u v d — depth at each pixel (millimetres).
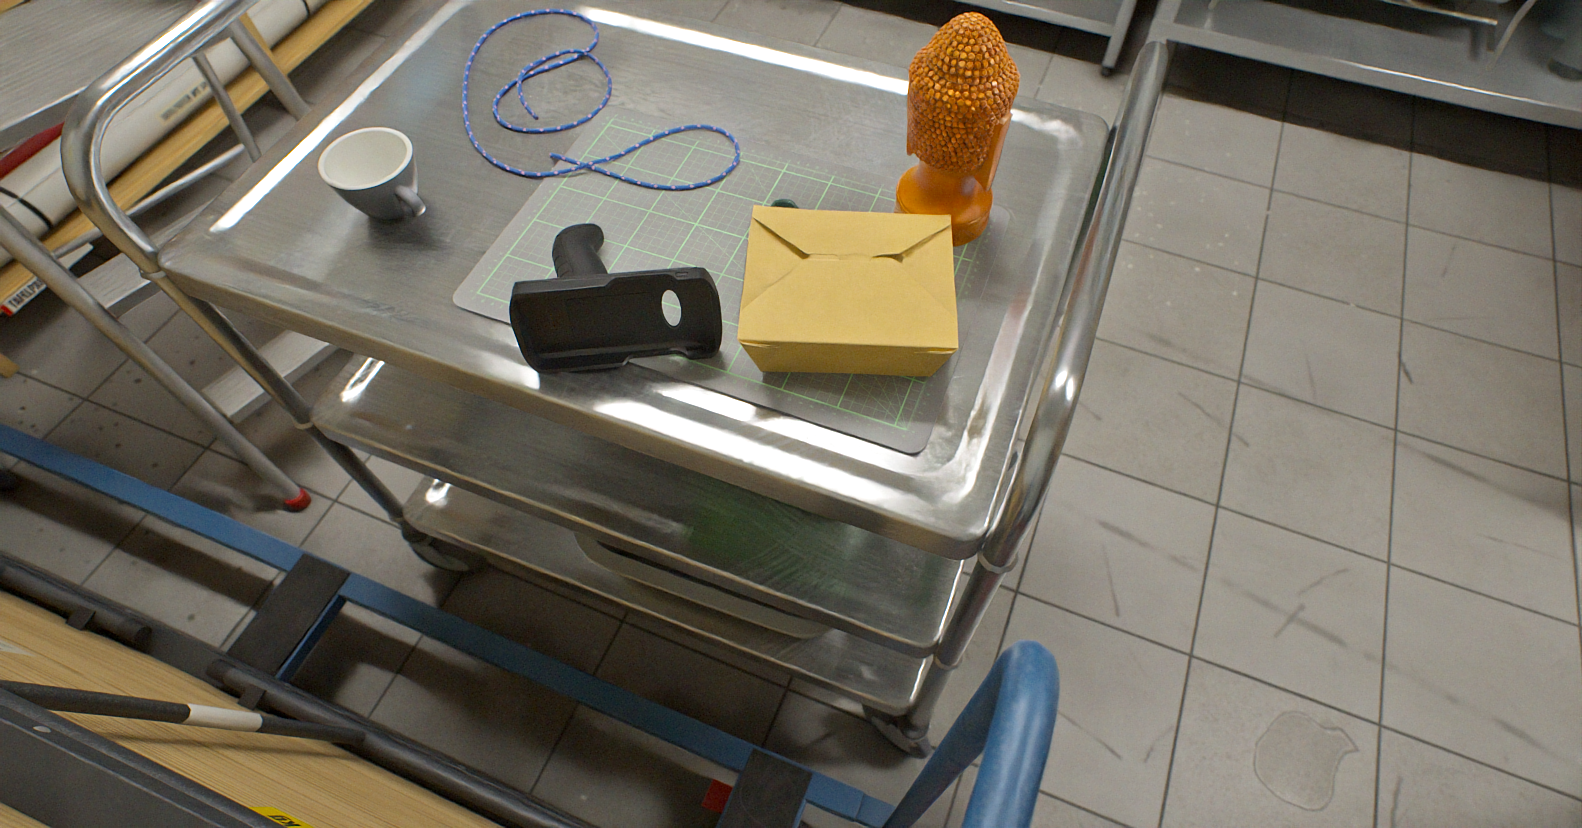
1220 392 1655
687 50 950
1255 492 1540
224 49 1902
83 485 1403
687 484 974
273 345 1439
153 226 1890
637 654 1387
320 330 758
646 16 974
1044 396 554
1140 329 1736
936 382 709
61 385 1665
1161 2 1929
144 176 1800
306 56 2040
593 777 1288
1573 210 1915
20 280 1648
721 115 891
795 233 712
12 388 1661
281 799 729
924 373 704
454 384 747
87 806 491
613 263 778
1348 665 1375
